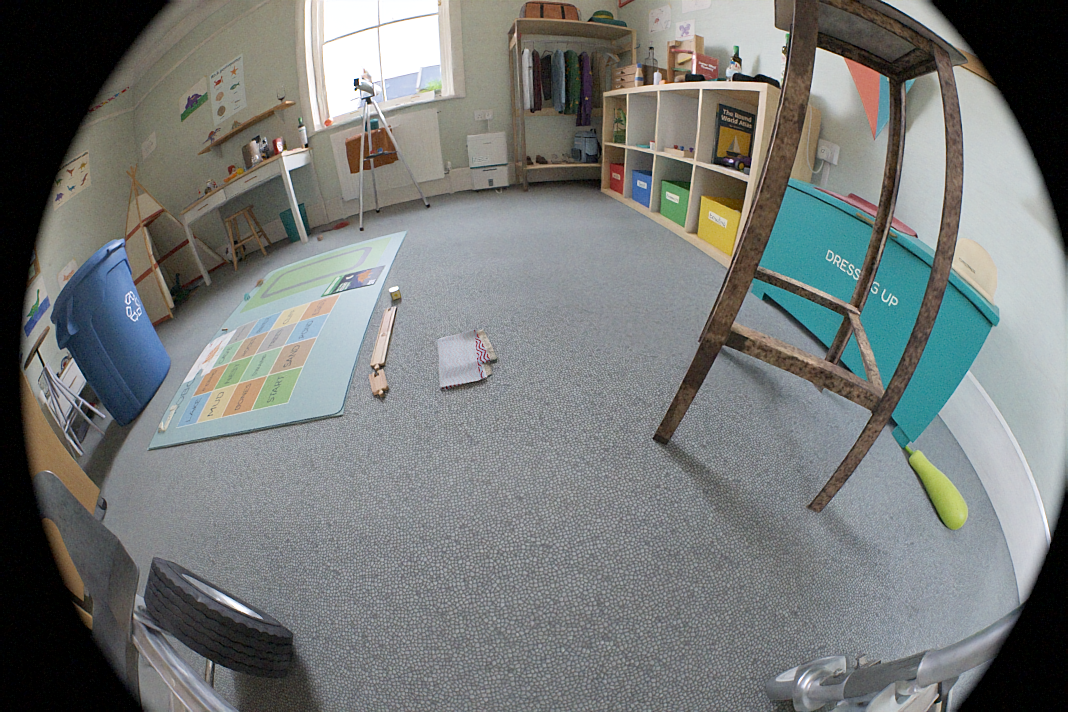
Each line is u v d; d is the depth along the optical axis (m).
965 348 0.273
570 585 0.399
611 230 1.463
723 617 0.335
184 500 0.407
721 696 0.242
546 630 0.350
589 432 0.605
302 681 0.229
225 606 0.174
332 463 0.546
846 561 0.342
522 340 0.821
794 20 0.129
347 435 0.600
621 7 1.453
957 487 0.332
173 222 1.250
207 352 0.870
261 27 0.724
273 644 0.199
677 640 0.322
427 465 0.554
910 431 0.449
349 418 0.635
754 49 0.791
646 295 0.983
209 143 1.215
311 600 0.341
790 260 0.793
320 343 0.848
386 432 0.609
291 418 0.625
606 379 0.709
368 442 0.589
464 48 1.609
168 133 0.819
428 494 0.510
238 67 0.889
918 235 0.509
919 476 0.408
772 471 0.508
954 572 0.188
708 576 0.387
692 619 0.342
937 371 0.362
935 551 0.259
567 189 2.243
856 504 0.417
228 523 0.404
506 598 0.385
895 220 0.533
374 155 1.621
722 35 0.897
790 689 0.174
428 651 0.317
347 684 0.251
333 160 1.912
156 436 0.525
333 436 0.596
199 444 0.540
